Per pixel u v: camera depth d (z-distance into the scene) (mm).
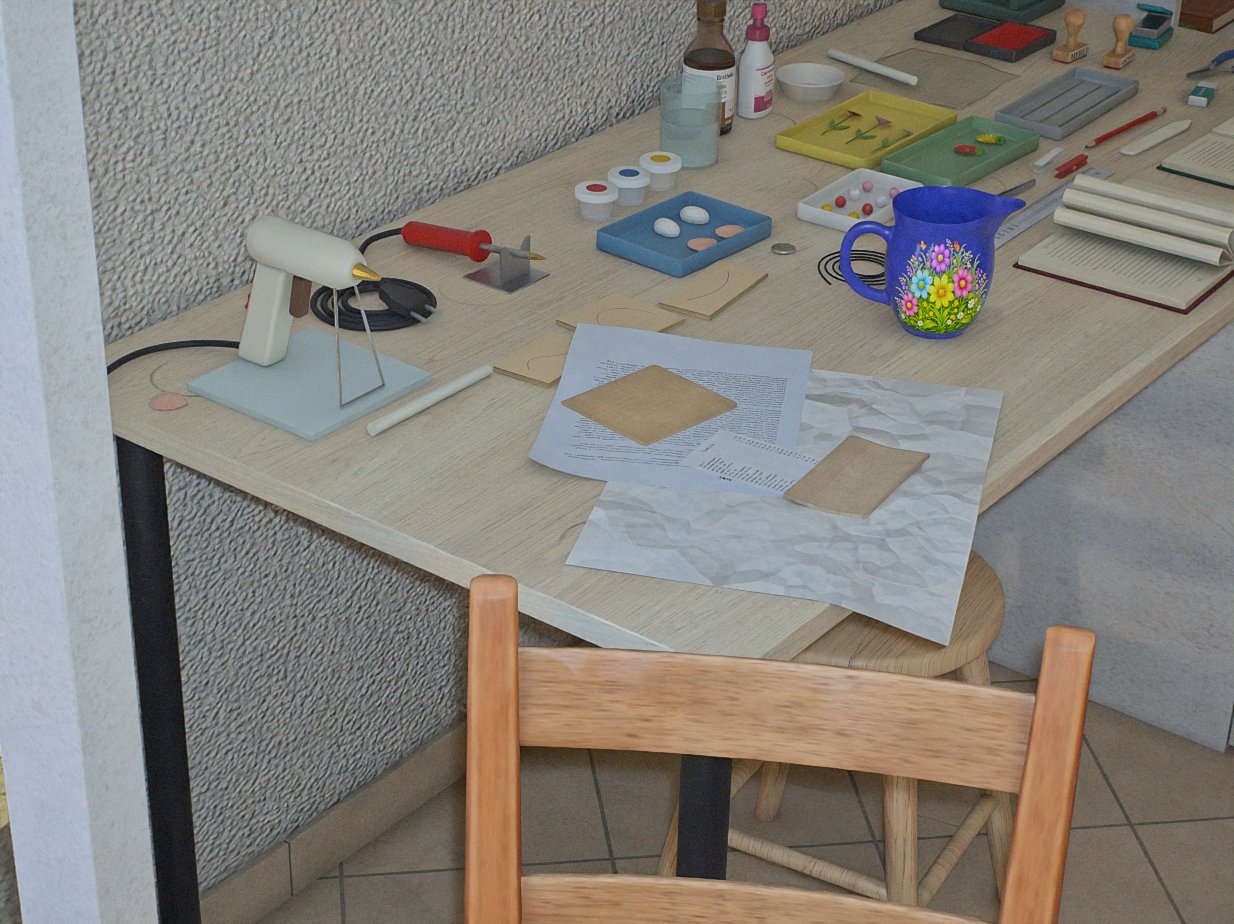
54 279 1175
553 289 2203
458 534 1791
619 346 2081
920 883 2355
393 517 1812
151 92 2042
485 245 2225
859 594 1729
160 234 2104
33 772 1334
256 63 2136
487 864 1562
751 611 1701
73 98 1150
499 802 1549
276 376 2009
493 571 1744
